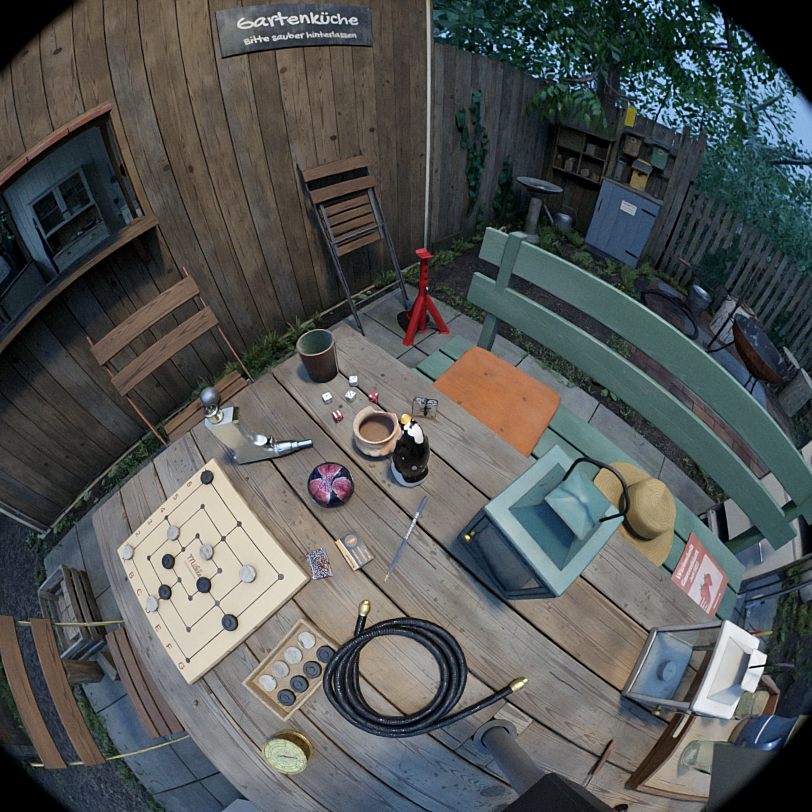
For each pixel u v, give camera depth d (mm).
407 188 1705
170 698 265
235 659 329
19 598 684
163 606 351
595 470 790
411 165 1588
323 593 400
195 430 572
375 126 1236
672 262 2215
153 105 517
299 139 1055
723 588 484
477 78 1285
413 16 724
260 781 196
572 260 2402
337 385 627
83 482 1165
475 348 1040
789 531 333
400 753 249
